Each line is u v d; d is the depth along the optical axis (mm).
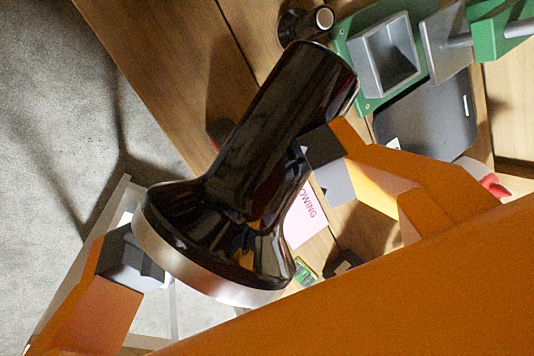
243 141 82
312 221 453
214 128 322
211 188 82
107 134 1081
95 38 988
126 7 290
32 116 978
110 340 77
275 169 81
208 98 345
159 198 79
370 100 423
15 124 966
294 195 89
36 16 914
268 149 80
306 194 435
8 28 896
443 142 500
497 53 251
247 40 345
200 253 68
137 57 305
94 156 1083
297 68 80
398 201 51
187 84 332
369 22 388
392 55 414
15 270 1081
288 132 80
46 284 1136
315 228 459
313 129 82
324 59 79
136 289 85
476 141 562
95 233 601
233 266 70
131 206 1015
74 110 1020
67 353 63
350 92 84
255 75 360
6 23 891
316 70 79
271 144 80
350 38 373
